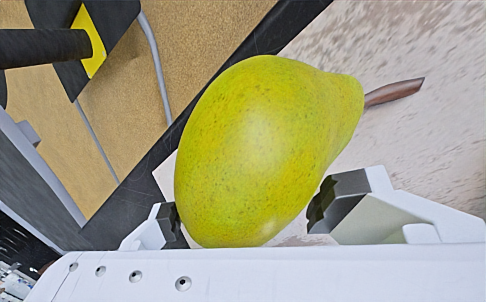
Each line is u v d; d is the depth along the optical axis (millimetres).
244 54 60
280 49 56
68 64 562
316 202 62
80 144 912
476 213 66
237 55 61
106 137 813
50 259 1787
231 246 68
